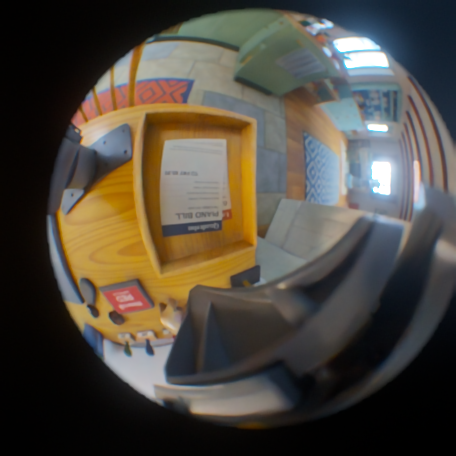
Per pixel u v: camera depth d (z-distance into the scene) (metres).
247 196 0.225
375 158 2.938
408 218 1.697
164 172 0.141
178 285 0.190
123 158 0.089
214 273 0.240
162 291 0.168
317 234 0.962
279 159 1.289
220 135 0.183
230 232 0.241
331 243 0.832
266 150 1.150
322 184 2.094
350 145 3.705
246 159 0.207
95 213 0.071
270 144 1.164
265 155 1.156
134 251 0.131
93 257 0.065
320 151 1.882
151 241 0.136
